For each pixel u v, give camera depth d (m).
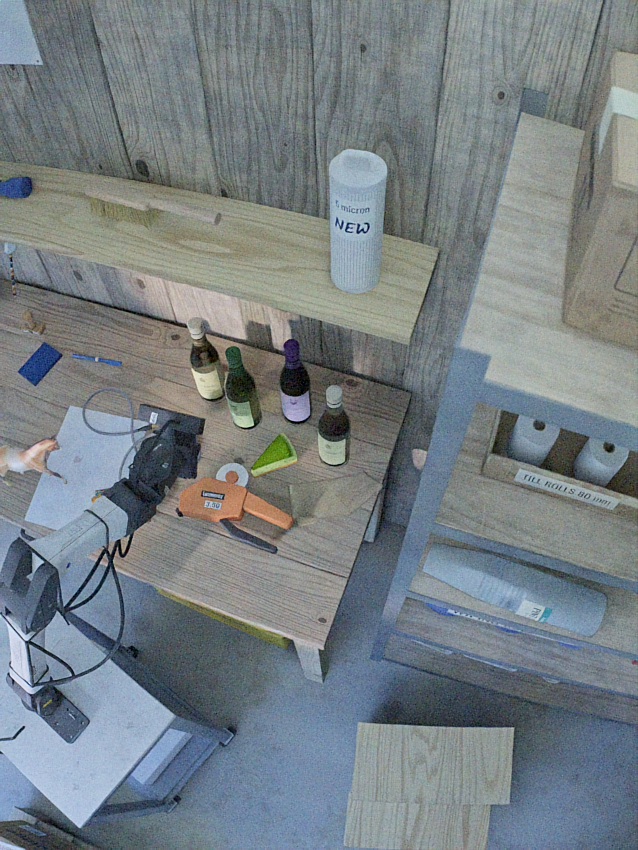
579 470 0.974
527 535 0.957
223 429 1.527
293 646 2.124
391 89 0.911
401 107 0.934
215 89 1.013
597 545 0.944
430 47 0.826
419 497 0.910
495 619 1.283
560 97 0.817
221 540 1.403
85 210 1.234
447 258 1.177
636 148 0.517
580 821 1.794
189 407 1.556
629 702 1.886
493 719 1.985
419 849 1.596
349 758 1.943
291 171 1.124
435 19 0.784
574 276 0.625
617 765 1.876
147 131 1.142
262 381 1.585
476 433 1.038
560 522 0.964
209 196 1.236
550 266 0.706
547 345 0.656
